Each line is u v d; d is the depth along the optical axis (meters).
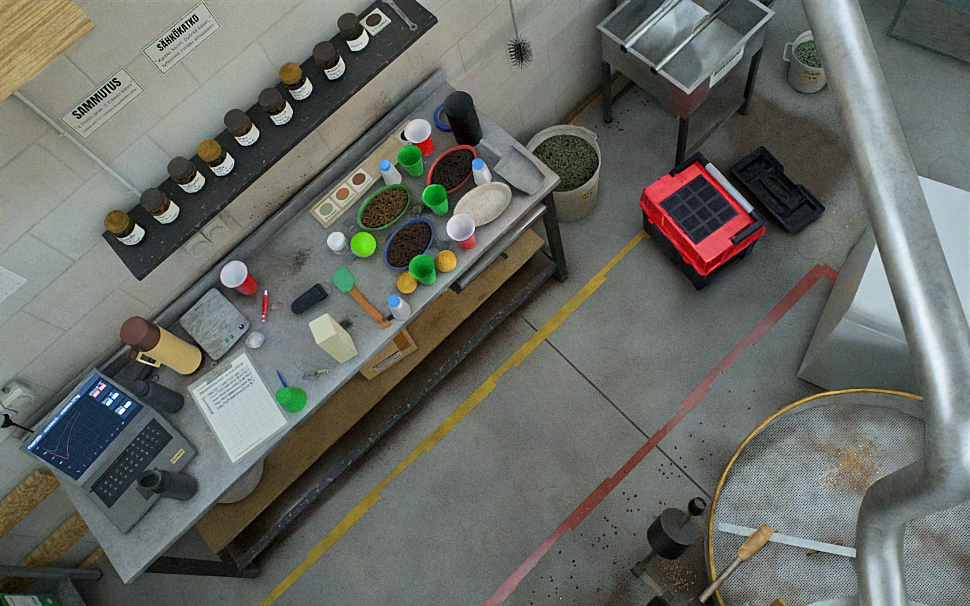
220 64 2.157
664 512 1.917
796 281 3.343
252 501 3.159
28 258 2.140
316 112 2.290
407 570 3.183
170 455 2.525
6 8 1.526
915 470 0.863
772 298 3.334
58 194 2.071
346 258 2.697
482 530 3.191
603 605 3.022
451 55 2.849
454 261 2.604
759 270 3.386
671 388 3.270
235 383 2.598
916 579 2.266
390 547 3.226
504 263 3.347
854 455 2.408
